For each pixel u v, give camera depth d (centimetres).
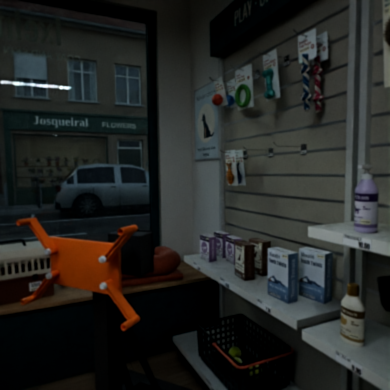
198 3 227.1
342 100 120.8
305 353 144.1
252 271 150.0
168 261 201.1
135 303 193.5
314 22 131.1
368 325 109.4
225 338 178.0
